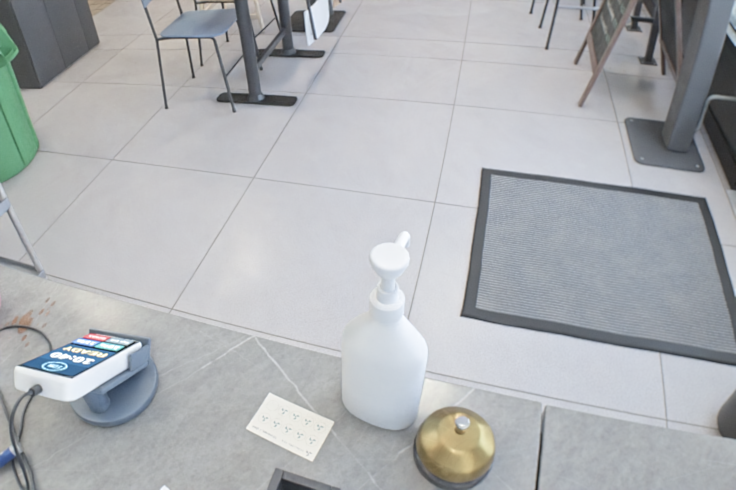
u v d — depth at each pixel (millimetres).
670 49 2274
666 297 1564
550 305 1662
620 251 1756
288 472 560
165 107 3221
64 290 852
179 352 718
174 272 2150
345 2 4087
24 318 818
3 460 614
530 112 2531
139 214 2484
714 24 1707
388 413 552
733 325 1413
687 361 1383
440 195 2196
